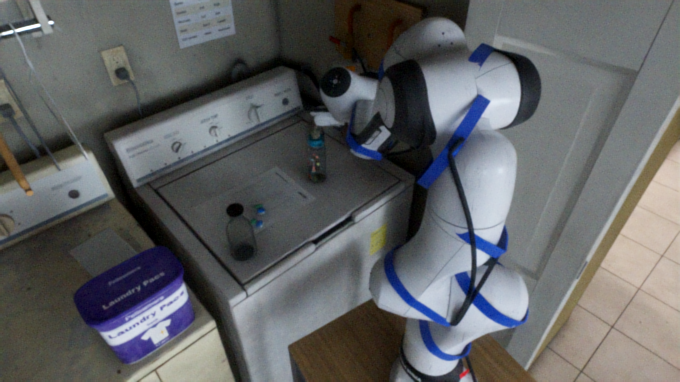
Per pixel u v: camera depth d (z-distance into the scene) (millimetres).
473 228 557
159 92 1490
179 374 1008
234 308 1062
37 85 1236
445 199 567
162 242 1387
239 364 1334
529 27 772
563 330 1974
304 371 973
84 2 1216
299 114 1667
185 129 1405
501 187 539
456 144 522
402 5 1172
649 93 700
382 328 1051
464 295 678
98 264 1126
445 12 1105
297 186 1347
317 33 1524
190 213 1263
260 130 1587
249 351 1207
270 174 1393
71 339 968
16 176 760
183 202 1299
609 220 887
